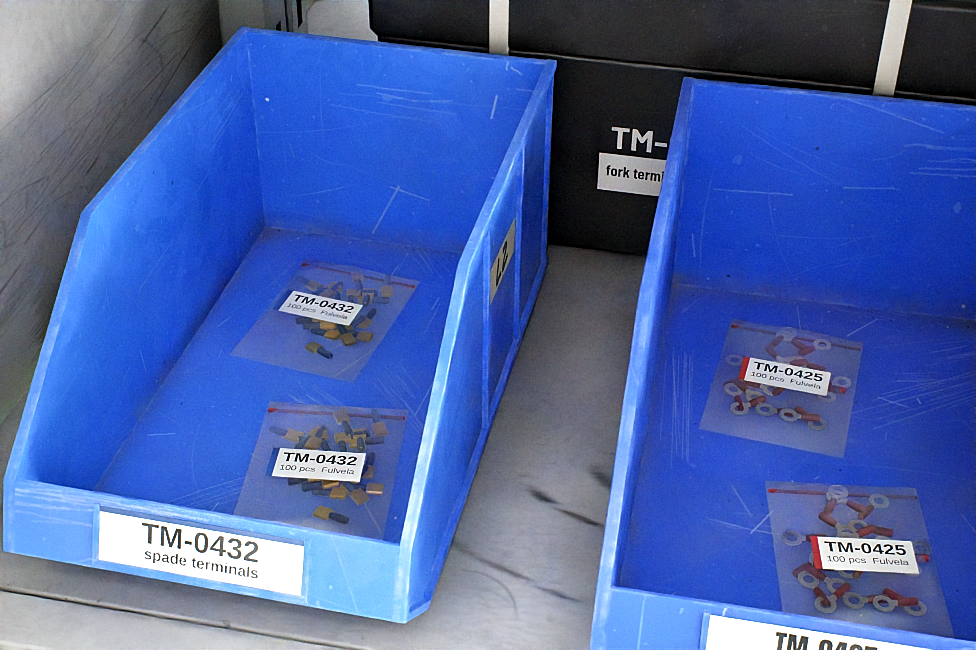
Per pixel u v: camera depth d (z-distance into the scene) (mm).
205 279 884
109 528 676
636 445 710
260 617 707
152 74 1029
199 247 867
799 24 839
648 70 882
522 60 863
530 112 810
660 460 791
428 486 683
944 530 749
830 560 706
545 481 787
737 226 892
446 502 734
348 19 1261
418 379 846
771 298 914
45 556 688
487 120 891
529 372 864
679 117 806
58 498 679
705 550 736
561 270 951
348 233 965
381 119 908
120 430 792
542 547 747
